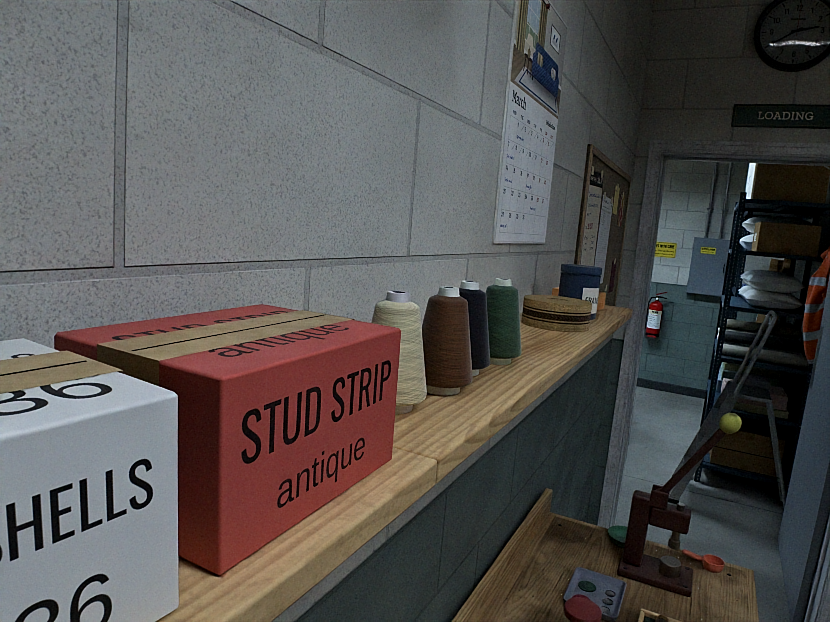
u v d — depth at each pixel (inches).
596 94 62.59
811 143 83.48
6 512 6.87
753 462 151.30
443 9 28.63
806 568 94.97
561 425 70.72
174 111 15.67
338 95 22.10
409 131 27.36
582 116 58.10
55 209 13.15
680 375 246.94
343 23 21.71
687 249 240.62
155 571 8.98
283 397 11.48
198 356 11.13
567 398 71.64
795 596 98.14
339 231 23.46
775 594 106.56
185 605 9.66
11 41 11.74
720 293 233.15
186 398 10.33
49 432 7.23
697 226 237.90
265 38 18.27
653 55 92.84
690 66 90.47
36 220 12.80
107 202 14.30
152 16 14.60
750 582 53.35
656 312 242.83
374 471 15.62
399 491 14.74
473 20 31.95
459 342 22.66
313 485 12.90
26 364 9.58
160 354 10.98
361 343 13.94
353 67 22.69
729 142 88.60
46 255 13.12
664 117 93.10
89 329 12.60
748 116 87.17
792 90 84.31
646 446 181.50
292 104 19.87
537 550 56.74
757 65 86.10
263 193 19.26
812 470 103.56
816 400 110.88
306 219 21.48
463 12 30.69
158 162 15.46
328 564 12.09
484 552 48.79
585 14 53.83
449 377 22.54
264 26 18.15
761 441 149.93
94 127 13.70
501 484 50.39
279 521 11.92
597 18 58.40
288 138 19.95
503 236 40.82
